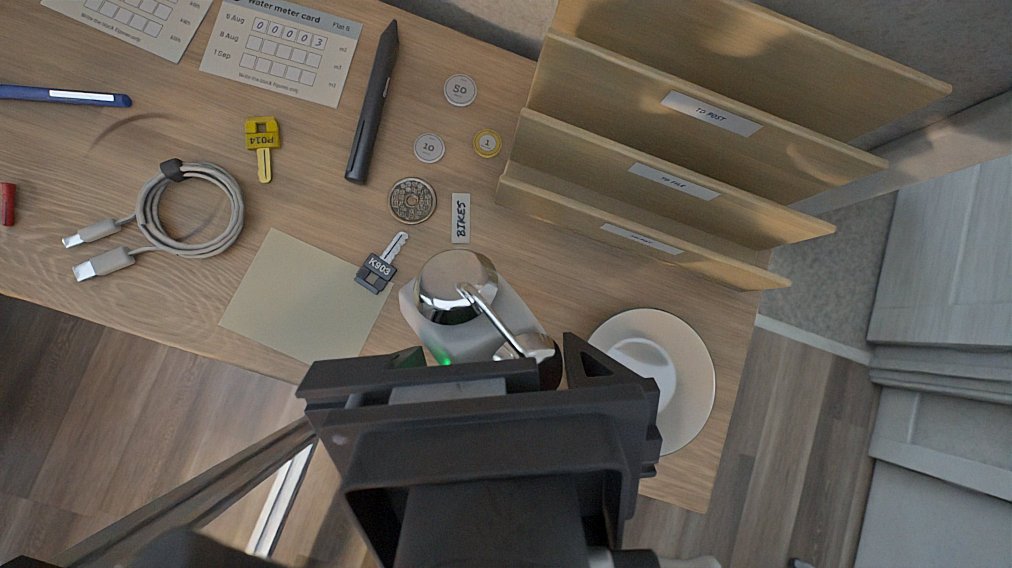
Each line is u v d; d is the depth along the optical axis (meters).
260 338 0.279
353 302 0.287
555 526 0.102
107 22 0.287
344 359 0.148
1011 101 0.236
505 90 0.314
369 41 0.307
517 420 0.120
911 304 1.107
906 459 1.075
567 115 0.279
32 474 0.951
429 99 0.307
